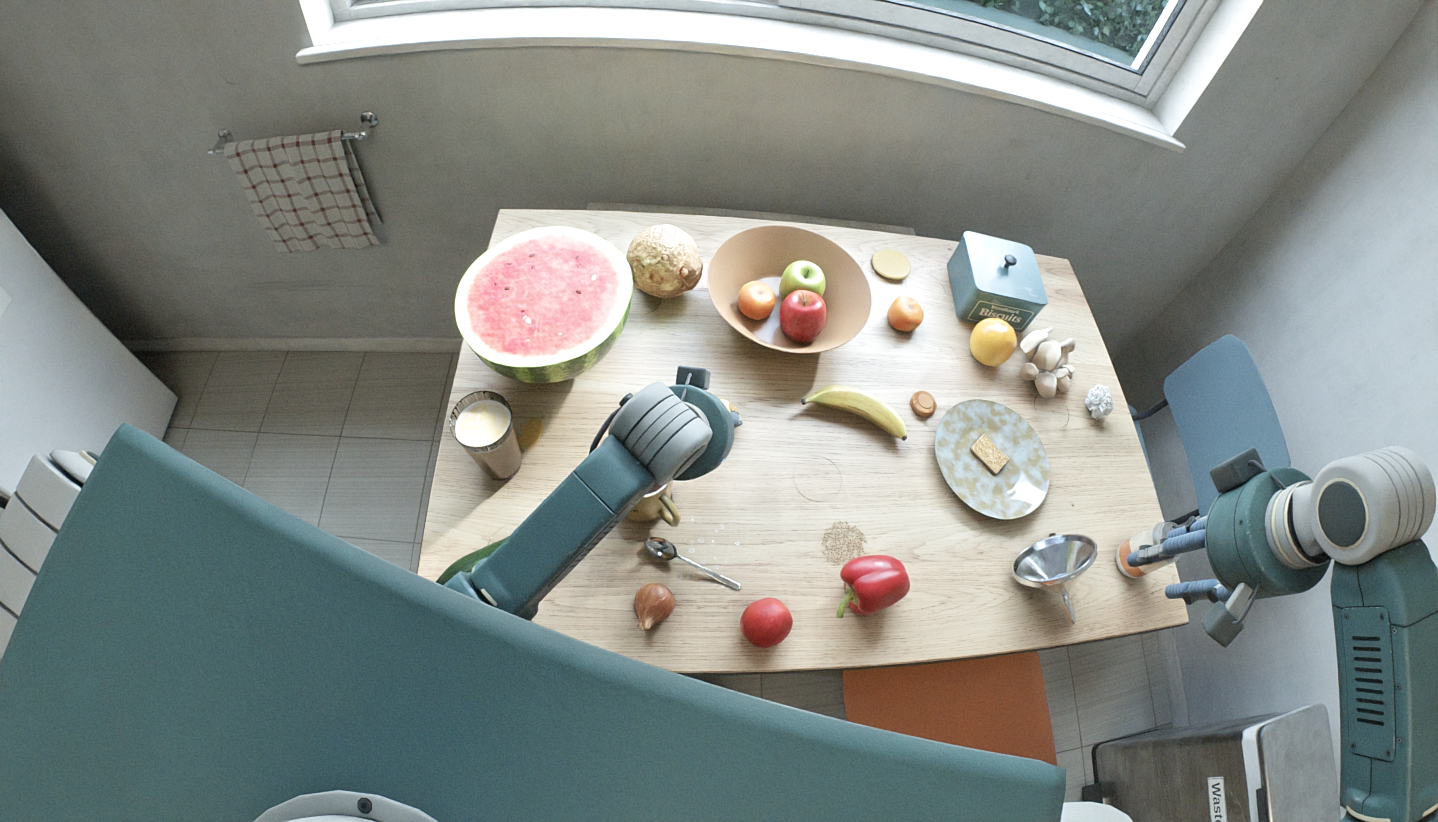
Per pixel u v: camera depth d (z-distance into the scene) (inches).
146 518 4.69
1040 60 41.53
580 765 4.41
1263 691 44.15
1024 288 38.98
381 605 4.79
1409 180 29.53
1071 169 46.43
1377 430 34.93
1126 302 62.73
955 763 4.73
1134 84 41.76
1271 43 31.72
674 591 29.91
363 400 63.95
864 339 39.29
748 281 39.93
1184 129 40.91
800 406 36.14
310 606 4.66
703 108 42.43
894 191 49.89
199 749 3.80
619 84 40.18
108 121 33.31
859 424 36.04
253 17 30.14
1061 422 38.16
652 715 4.69
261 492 56.70
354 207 44.73
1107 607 31.90
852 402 35.28
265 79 34.82
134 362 50.07
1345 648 9.97
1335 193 37.75
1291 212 43.38
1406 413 31.94
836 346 34.92
